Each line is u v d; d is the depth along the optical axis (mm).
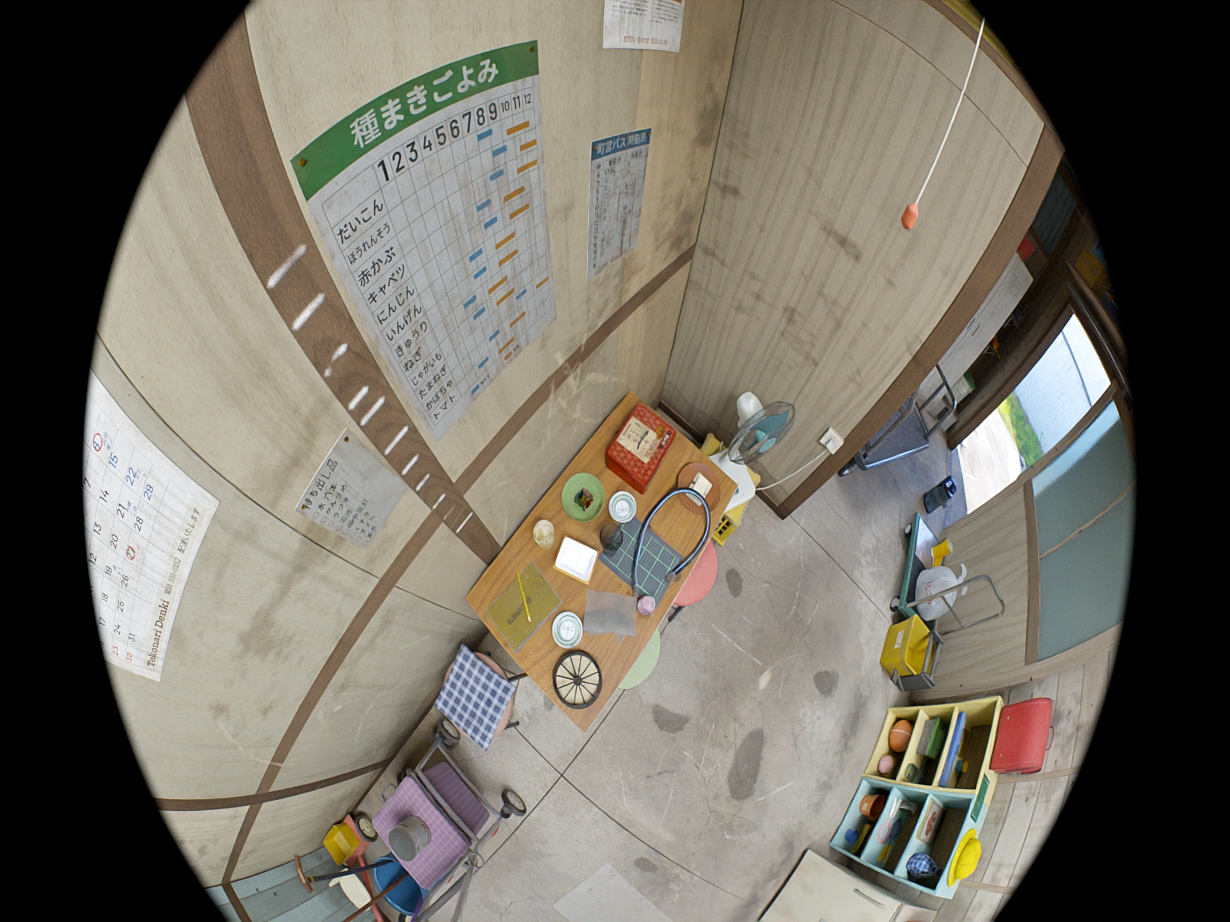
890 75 284
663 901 973
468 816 855
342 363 337
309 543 396
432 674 1126
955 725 740
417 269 371
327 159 175
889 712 1282
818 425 1224
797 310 1003
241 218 119
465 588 1033
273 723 378
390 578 649
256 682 320
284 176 141
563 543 1043
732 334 1291
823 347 1007
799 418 1284
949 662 1119
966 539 1409
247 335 188
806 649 1492
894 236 579
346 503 447
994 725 477
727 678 1444
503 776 1215
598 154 507
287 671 407
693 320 1394
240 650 276
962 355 1629
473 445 712
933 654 1222
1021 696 445
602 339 964
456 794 915
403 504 591
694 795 1218
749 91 602
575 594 1035
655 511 1136
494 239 456
